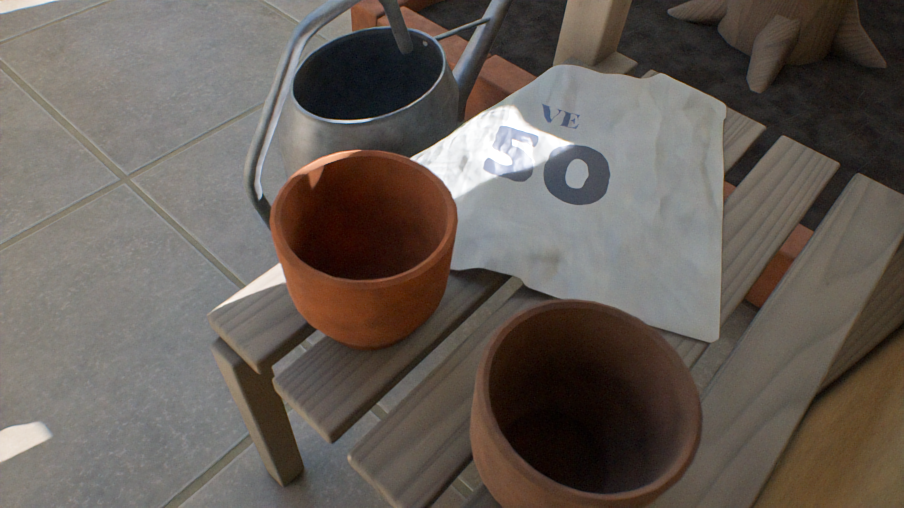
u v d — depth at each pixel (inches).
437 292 15.65
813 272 19.94
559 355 15.27
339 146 25.99
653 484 11.38
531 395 15.91
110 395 27.60
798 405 16.97
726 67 41.21
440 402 16.43
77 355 28.71
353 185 17.08
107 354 28.83
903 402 18.68
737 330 31.66
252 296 18.17
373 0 41.29
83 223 33.56
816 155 23.52
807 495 20.91
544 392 15.96
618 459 15.03
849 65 42.23
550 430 15.87
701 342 18.06
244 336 17.33
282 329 17.54
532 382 15.75
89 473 25.46
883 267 20.24
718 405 16.83
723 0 42.75
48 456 25.79
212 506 24.94
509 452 11.54
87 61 42.28
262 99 40.86
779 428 16.52
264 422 20.83
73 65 41.93
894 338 24.20
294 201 15.86
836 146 36.99
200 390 27.99
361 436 27.10
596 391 15.59
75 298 30.61
